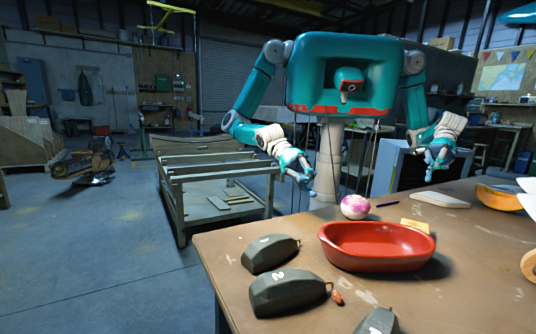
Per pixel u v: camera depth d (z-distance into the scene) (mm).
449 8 5976
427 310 406
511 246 615
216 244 560
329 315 387
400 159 1738
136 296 1429
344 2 6647
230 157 2411
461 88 4047
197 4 7057
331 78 1047
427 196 885
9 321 1236
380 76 950
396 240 588
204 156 2283
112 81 6843
